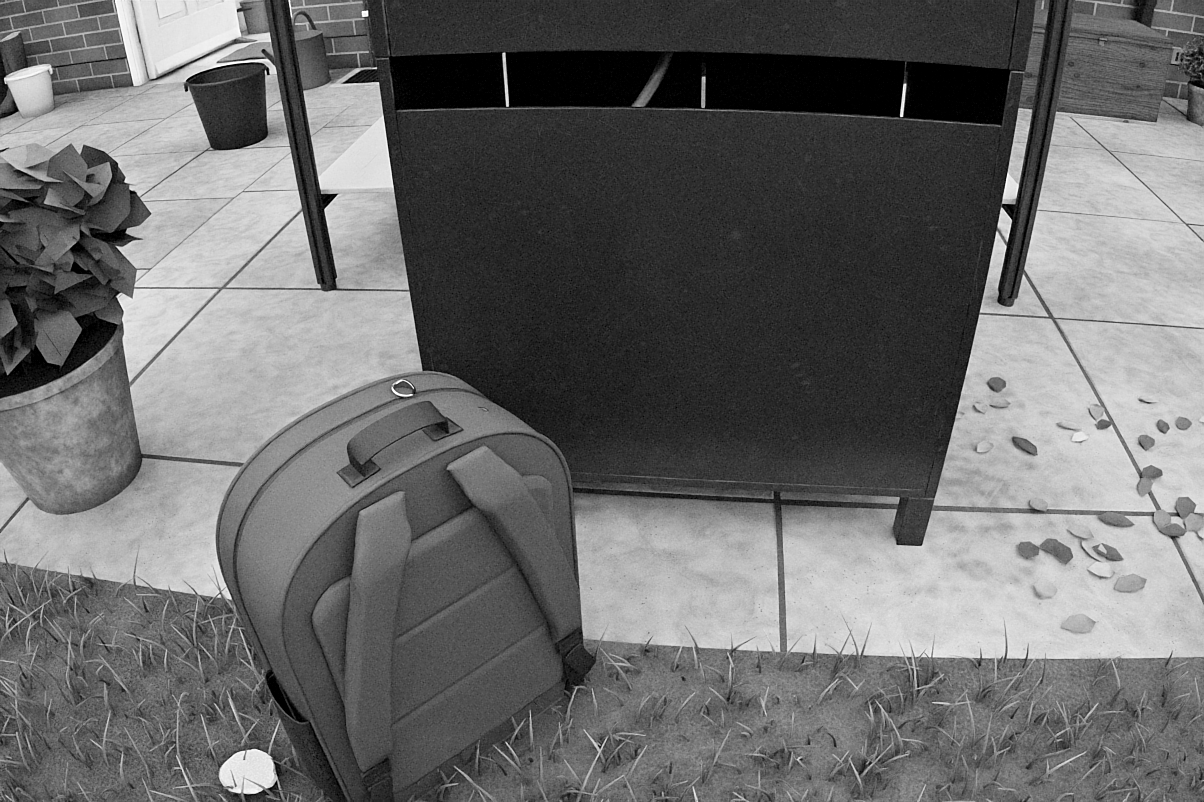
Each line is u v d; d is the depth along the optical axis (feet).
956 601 3.551
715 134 2.908
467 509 2.424
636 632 3.505
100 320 4.162
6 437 3.727
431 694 2.602
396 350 5.403
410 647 2.445
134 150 9.505
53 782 2.846
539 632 2.868
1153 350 5.159
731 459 3.691
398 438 2.195
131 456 4.331
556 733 3.104
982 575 3.665
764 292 3.226
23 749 2.958
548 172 3.065
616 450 3.741
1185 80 10.488
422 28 2.814
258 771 2.890
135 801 2.811
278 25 5.055
